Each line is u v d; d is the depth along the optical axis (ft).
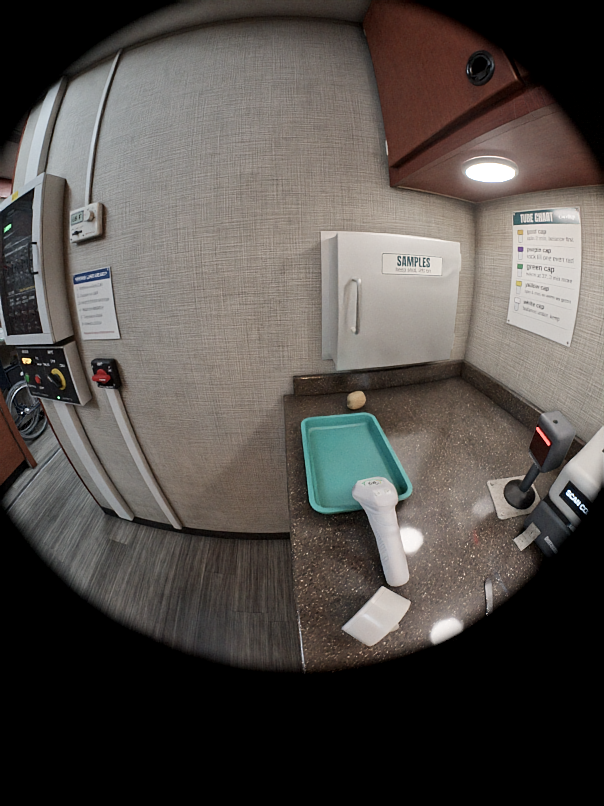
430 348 1.823
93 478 2.345
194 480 2.514
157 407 2.208
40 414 4.882
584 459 0.411
